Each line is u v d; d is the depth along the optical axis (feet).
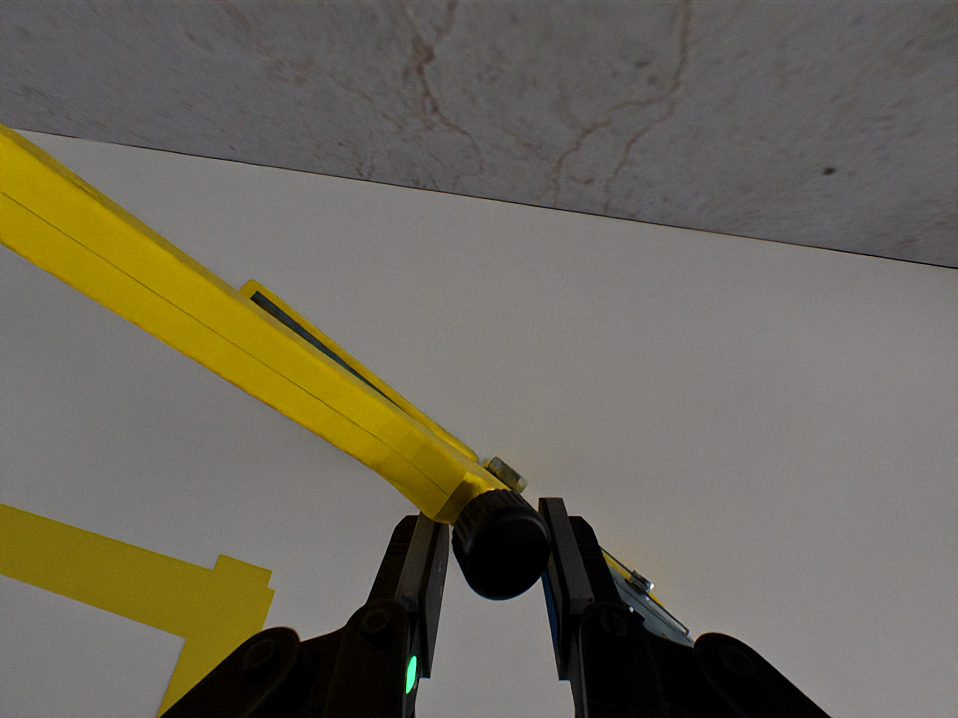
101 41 0.710
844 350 0.737
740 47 0.484
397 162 0.846
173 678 0.663
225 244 0.914
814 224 0.741
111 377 0.837
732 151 0.629
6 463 0.798
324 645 0.223
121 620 0.696
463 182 0.860
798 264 0.793
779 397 0.721
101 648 0.685
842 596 0.625
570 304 0.805
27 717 0.663
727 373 0.741
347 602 0.677
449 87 0.635
